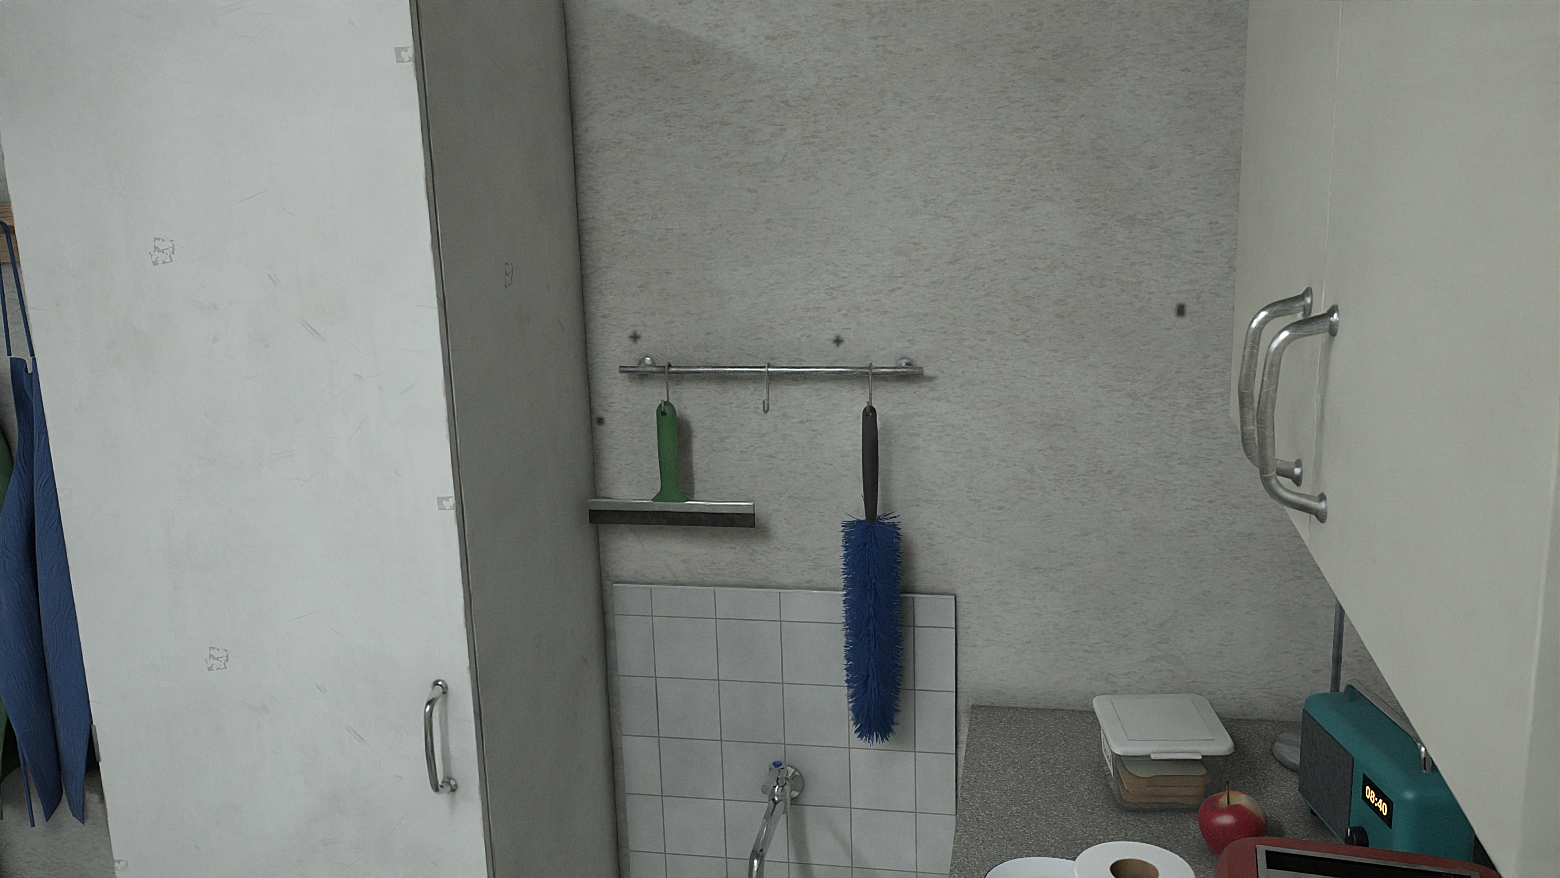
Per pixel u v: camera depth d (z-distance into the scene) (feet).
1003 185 6.047
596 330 6.562
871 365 6.206
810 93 6.114
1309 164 3.264
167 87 4.991
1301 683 6.305
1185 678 6.403
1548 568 1.707
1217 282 5.969
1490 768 1.900
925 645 6.580
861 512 6.519
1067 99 5.913
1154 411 6.148
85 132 5.094
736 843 7.023
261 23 4.867
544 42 5.997
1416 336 2.300
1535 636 1.733
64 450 5.427
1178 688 6.421
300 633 5.416
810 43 6.065
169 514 5.404
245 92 4.938
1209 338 6.030
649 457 6.660
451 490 5.147
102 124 5.073
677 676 6.870
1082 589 6.399
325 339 5.102
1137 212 5.965
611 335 6.554
